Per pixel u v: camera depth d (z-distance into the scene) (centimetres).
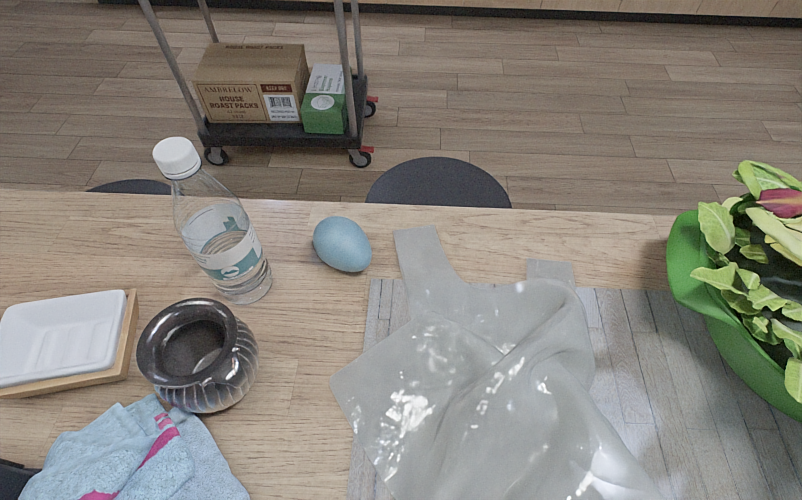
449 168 102.7
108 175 193.7
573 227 58.1
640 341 48.5
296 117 185.5
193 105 169.4
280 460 41.4
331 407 44.3
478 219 58.6
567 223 58.4
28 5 277.6
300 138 179.7
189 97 166.5
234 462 41.3
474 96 230.0
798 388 31.5
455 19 274.9
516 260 54.9
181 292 51.6
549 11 272.8
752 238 45.1
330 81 187.0
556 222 58.5
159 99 225.0
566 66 246.9
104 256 54.4
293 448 42.0
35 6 277.0
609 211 185.7
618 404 44.6
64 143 205.2
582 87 235.8
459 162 103.7
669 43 262.2
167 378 36.2
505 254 55.4
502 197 97.5
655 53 255.8
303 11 278.0
